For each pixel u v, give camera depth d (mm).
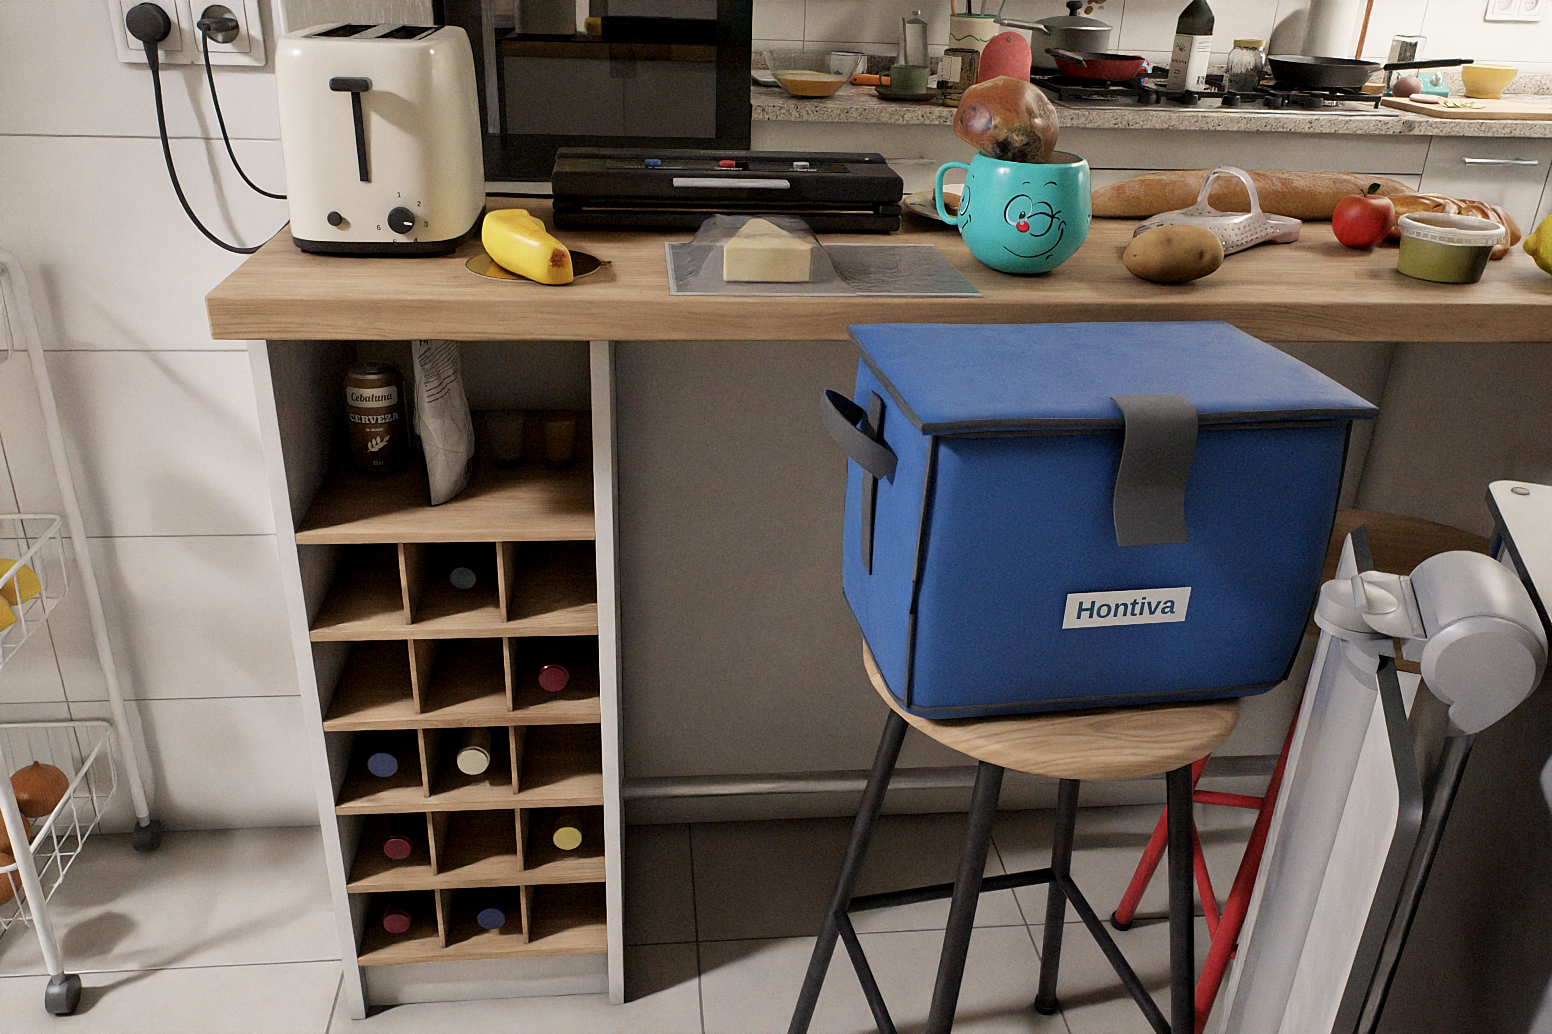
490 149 2472
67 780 1643
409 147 1114
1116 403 876
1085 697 974
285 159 1123
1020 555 902
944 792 1867
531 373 1525
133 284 1449
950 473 869
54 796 1613
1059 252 1145
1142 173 2654
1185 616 954
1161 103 2689
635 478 1591
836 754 1816
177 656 1665
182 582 1619
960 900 1037
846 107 2491
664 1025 1500
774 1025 1506
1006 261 1155
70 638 1637
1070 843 1359
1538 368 1368
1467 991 762
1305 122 2603
